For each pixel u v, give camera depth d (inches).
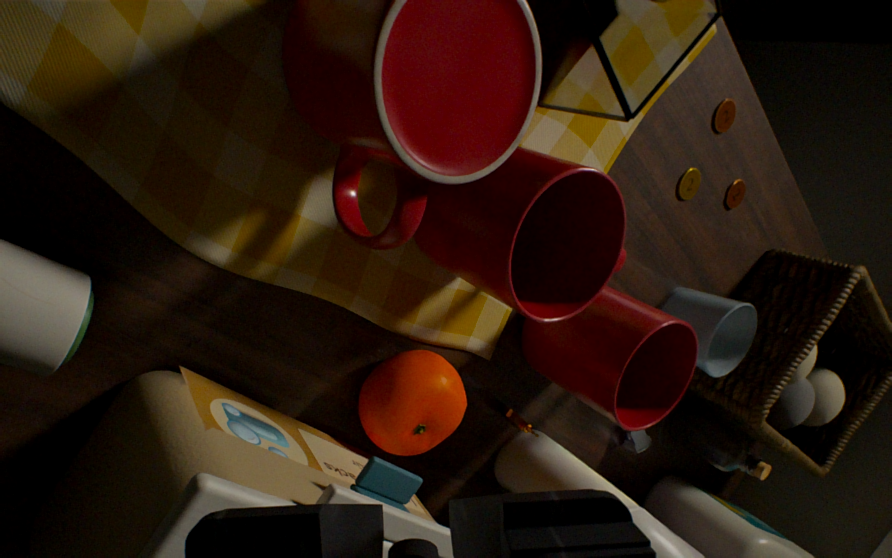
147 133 11.06
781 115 37.82
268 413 13.60
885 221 31.81
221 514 5.28
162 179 11.49
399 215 10.71
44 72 9.89
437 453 18.68
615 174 17.77
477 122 10.28
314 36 10.40
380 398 14.92
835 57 36.88
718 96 18.71
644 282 20.57
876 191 32.62
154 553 8.51
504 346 18.29
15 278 9.58
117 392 12.76
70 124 10.32
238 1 10.97
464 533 7.14
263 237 12.99
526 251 15.51
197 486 8.47
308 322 14.47
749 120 19.97
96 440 12.18
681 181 19.31
